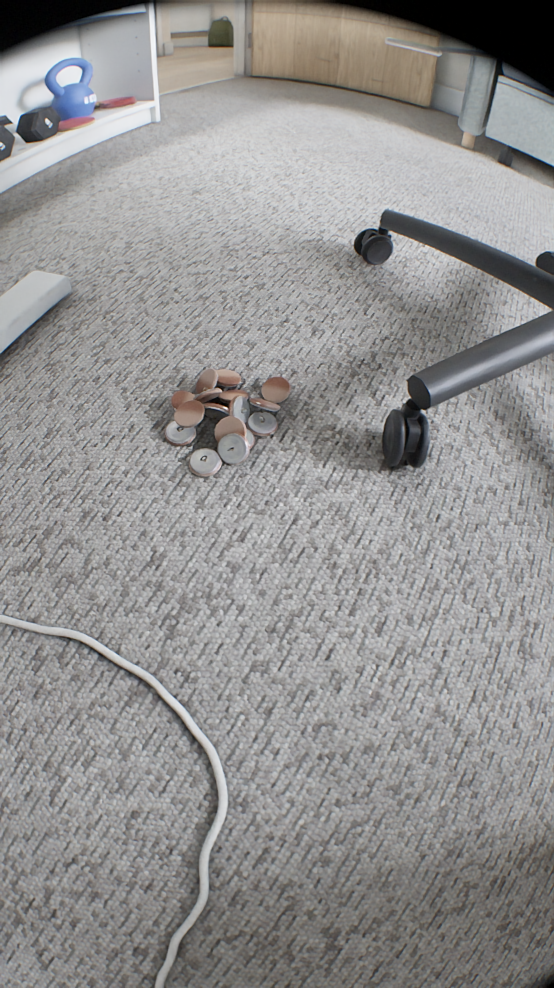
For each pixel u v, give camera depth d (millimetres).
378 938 244
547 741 307
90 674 336
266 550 382
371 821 289
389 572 374
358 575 373
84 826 284
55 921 246
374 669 340
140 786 300
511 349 362
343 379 467
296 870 273
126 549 382
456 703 326
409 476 415
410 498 405
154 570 374
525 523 396
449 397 362
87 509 398
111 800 295
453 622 355
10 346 499
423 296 546
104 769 305
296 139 877
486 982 211
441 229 470
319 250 589
